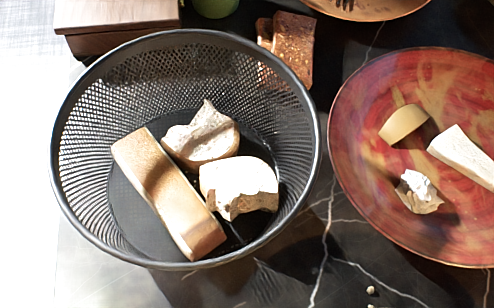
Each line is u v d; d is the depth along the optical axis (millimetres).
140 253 424
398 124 483
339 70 539
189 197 433
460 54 519
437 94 516
